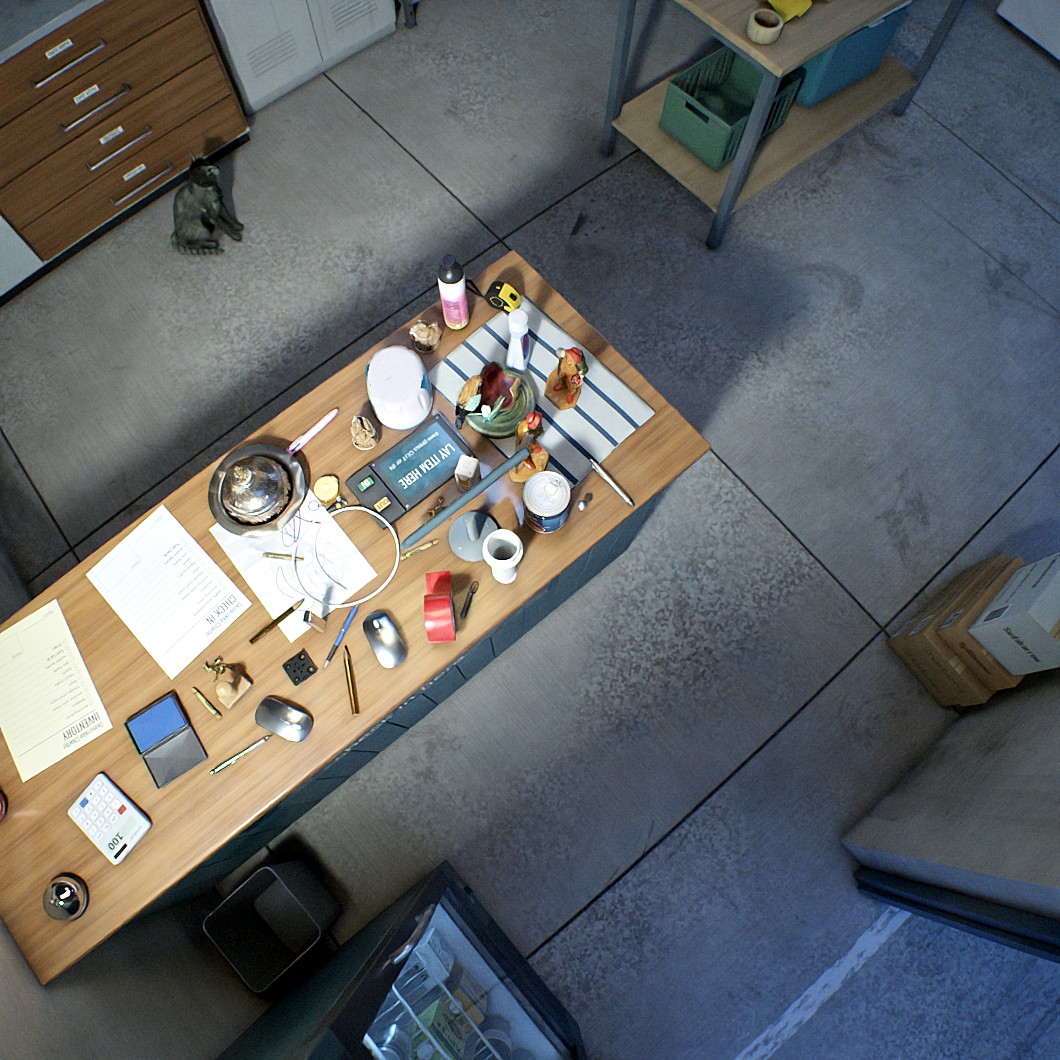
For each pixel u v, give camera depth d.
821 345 2.645
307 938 2.094
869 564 2.402
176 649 1.399
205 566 1.447
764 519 2.454
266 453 1.486
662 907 2.110
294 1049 0.765
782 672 2.305
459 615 1.413
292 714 1.341
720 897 2.114
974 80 3.053
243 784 1.326
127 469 2.543
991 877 1.411
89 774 1.332
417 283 2.743
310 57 2.962
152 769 1.332
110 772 1.333
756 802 2.192
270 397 2.614
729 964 2.058
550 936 2.098
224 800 1.318
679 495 2.483
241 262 2.789
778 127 2.716
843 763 2.219
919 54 3.098
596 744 2.252
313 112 3.012
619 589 2.392
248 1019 1.757
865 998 2.017
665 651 2.331
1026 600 1.768
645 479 1.488
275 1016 1.387
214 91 2.611
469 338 1.584
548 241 2.791
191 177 2.494
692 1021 2.014
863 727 2.250
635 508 1.472
